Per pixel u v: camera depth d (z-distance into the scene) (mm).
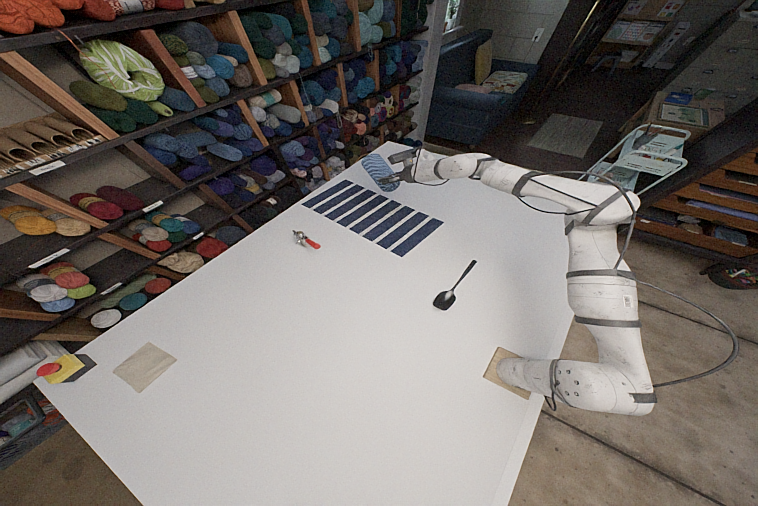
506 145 2640
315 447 560
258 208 1429
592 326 405
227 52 889
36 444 1120
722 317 1455
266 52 960
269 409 606
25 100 729
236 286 819
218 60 858
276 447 561
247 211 1439
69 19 661
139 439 574
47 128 721
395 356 677
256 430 581
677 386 1241
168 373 659
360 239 937
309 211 1035
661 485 1023
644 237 1586
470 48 2302
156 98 827
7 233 861
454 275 833
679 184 1250
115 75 712
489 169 527
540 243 913
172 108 911
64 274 931
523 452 552
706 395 1215
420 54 1734
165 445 566
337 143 1640
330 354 683
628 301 372
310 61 1133
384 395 621
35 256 821
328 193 1098
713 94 2837
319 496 511
